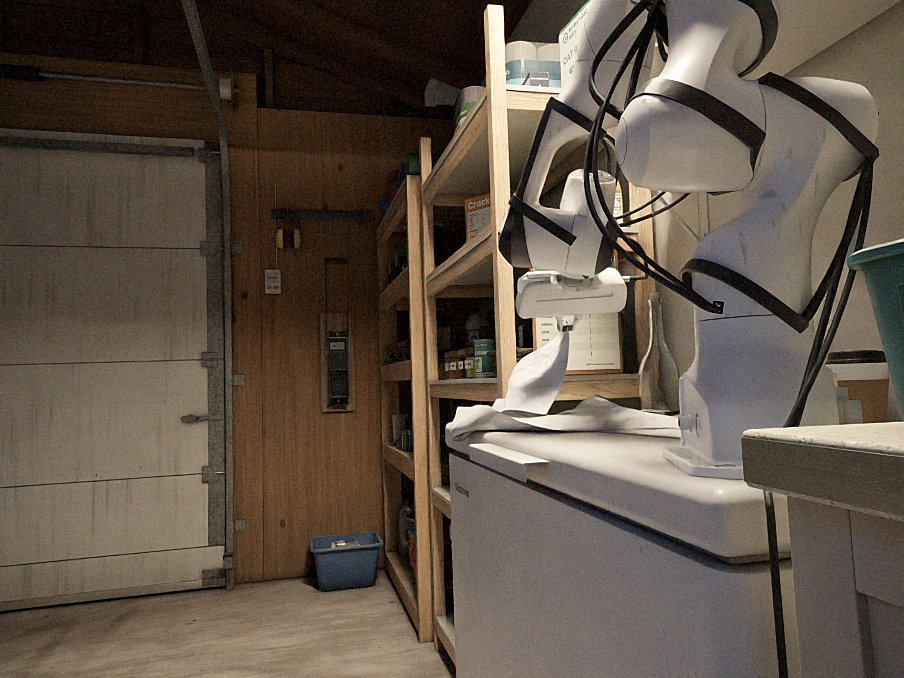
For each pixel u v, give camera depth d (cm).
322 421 336.4
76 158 314.6
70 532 303.0
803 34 110.7
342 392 337.5
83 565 303.2
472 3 277.7
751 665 50.2
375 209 350.4
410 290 250.1
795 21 106.5
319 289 340.8
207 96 335.0
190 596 306.3
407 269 254.6
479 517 116.5
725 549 50.5
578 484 74.6
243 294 332.0
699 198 151.4
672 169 67.2
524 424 107.7
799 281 64.7
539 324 156.5
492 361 175.8
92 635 263.6
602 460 70.9
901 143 102.4
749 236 64.8
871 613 39.8
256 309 332.9
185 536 313.6
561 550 80.8
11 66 306.8
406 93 359.2
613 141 113.5
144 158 321.4
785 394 57.5
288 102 353.4
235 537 323.2
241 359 329.6
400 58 319.7
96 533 305.3
